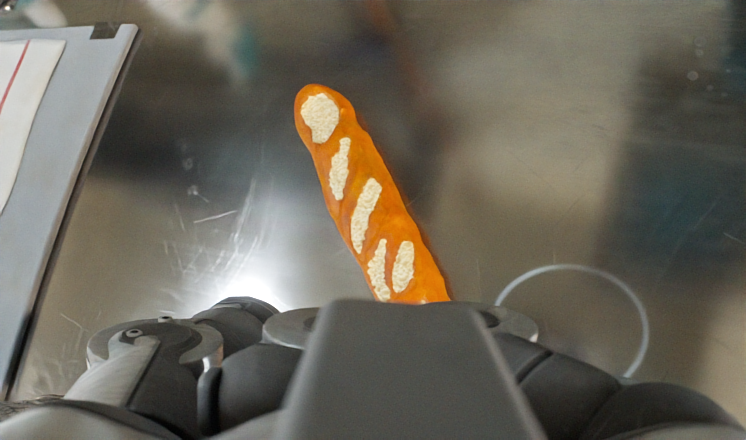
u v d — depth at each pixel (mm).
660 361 258
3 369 379
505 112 318
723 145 274
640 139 289
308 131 330
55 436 51
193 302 351
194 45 411
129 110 415
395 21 359
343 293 320
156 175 388
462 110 327
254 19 399
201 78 399
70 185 407
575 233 288
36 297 397
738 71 281
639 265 273
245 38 396
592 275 280
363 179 305
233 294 343
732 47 285
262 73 382
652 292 268
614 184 288
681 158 280
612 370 264
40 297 395
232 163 369
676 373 254
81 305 380
